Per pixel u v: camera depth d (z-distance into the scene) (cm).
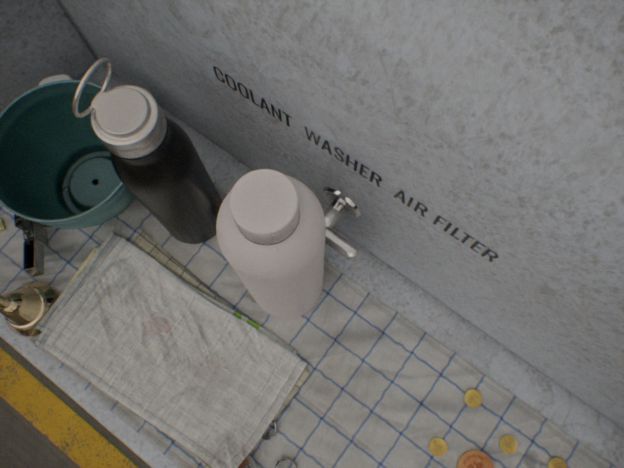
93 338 59.5
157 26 45.8
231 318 59.1
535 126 30.1
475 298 51.5
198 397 57.5
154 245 62.7
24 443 152.6
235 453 54.4
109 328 59.8
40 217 58.0
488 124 31.4
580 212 31.6
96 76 69.4
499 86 29.9
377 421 57.0
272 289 42.4
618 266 32.4
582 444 55.9
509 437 56.1
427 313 60.1
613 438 56.1
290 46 35.4
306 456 56.3
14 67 61.5
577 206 31.5
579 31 28.5
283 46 35.9
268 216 34.1
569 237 33.1
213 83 48.6
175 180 46.1
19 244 63.4
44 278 62.2
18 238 63.6
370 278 61.3
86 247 63.1
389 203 45.4
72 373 59.2
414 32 30.5
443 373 58.2
